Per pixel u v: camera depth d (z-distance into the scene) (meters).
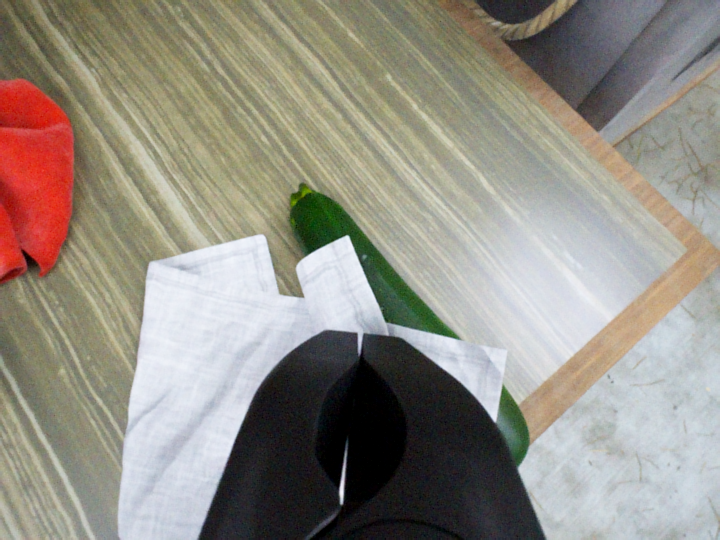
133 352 0.244
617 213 0.300
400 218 0.286
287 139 0.298
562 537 0.954
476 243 0.284
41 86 0.296
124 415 0.233
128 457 0.217
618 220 0.299
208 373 0.240
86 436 0.228
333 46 0.329
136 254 0.263
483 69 0.333
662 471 1.017
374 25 0.339
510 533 0.078
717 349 1.129
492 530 0.078
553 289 0.278
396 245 0.279
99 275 0.257
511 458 0.094
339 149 0.299
